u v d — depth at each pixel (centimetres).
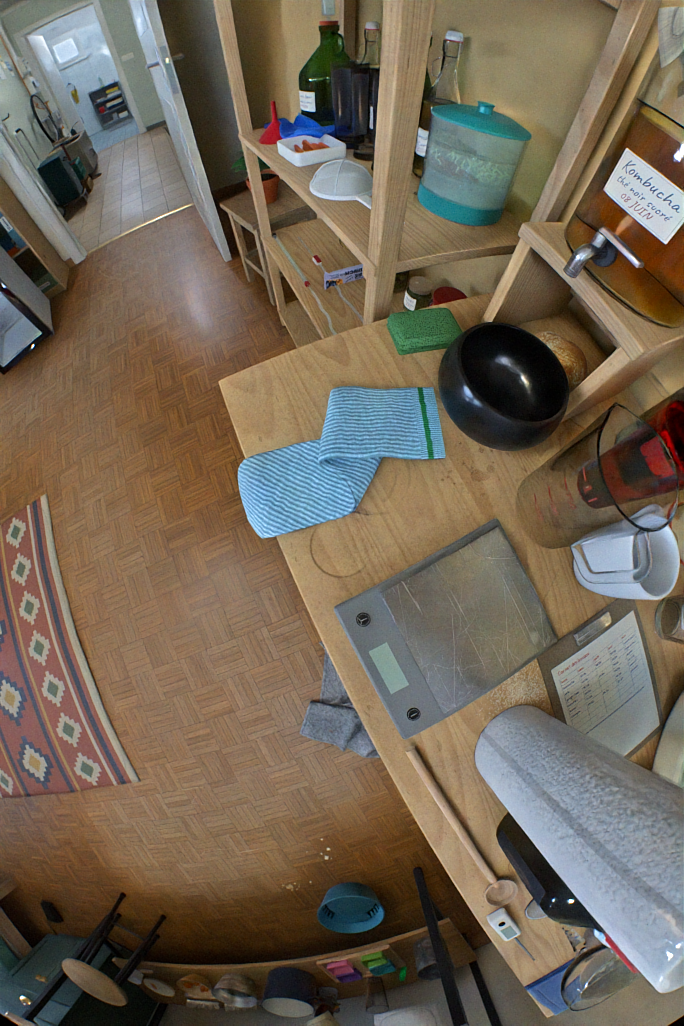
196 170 93.1
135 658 97.8
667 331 21.6
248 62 77.7
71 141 161.8
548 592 32.2
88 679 93.8
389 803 85.4
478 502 34.8
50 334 135.0
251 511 35.9
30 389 128.8
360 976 44.8
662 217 13.1
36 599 100.9
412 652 29.0
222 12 21.9
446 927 55.1
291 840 80.6
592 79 14.0
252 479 35.0
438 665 28.6
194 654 99.1
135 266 150.7
